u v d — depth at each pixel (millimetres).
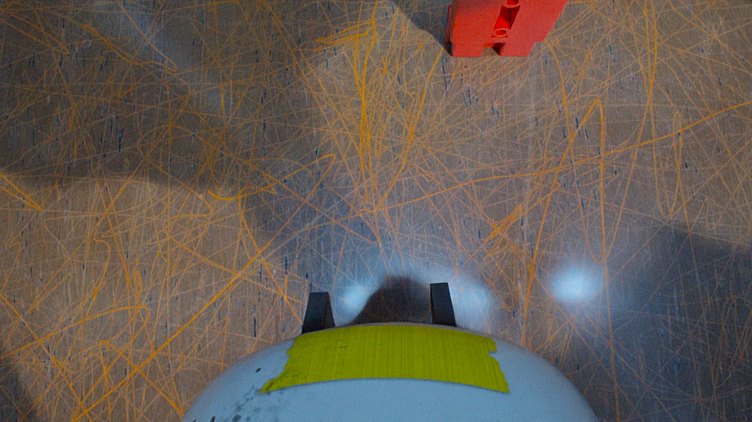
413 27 230
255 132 229
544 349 205
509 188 216
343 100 228
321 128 227
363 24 232
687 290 203
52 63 244
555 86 220
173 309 221
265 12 237
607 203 211
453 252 214
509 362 68
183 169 230
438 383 61
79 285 227
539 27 191
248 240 223
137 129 235
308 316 98
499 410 58
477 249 213
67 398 220
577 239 210
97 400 219
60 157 237
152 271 225
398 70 227
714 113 212
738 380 197
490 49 225
